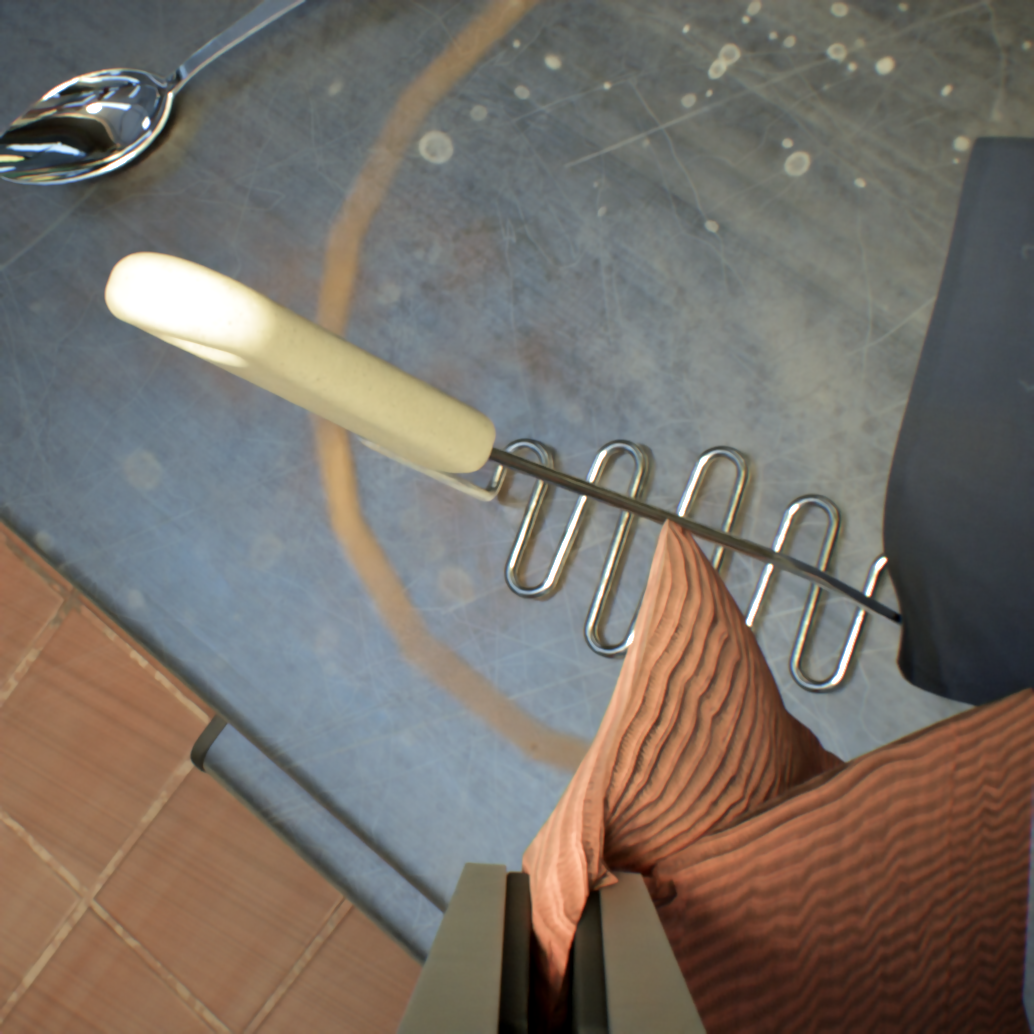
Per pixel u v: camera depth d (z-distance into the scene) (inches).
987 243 19.51
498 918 6.75
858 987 9.48
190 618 22.62
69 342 23.86
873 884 9.65
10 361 24.14
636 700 7.88
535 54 22.11
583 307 21.37
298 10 23.40
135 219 23.79
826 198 20.54
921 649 19.08
